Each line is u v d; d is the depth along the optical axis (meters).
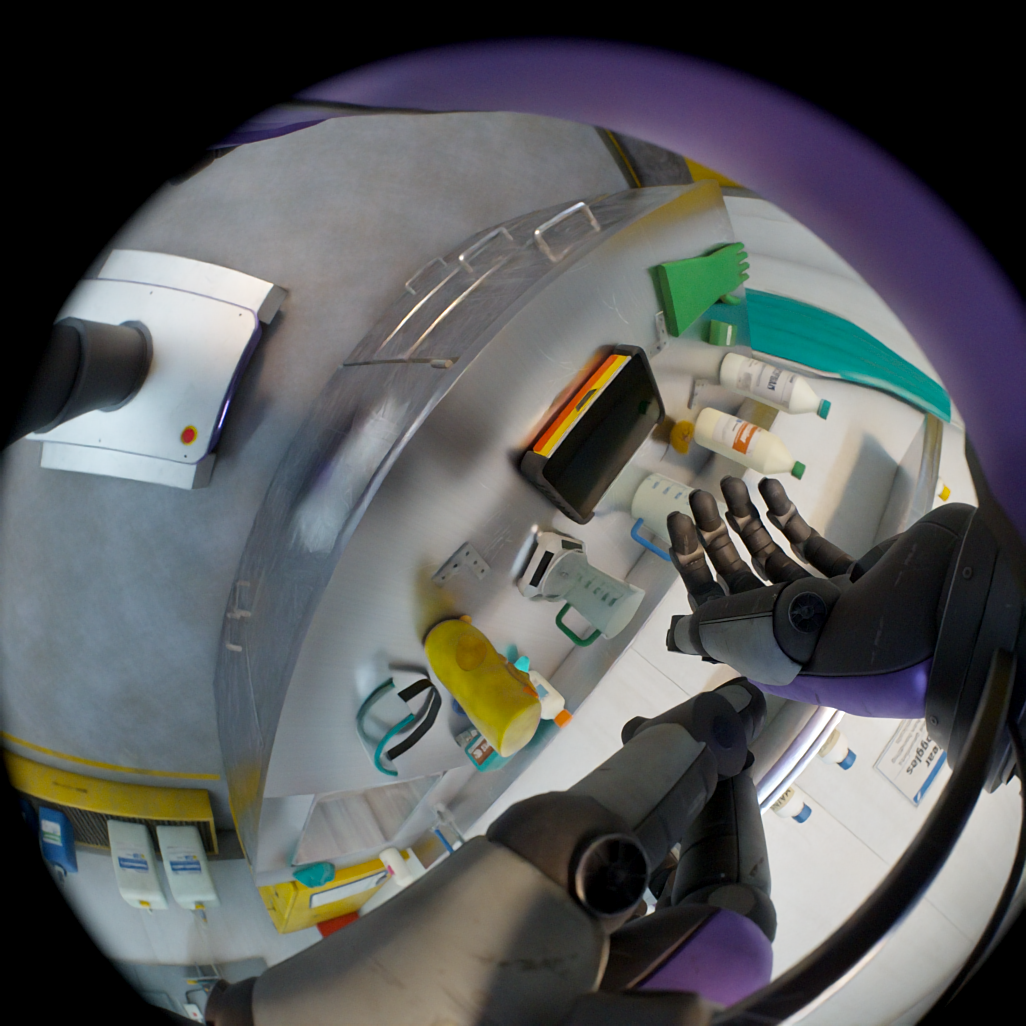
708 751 0.080
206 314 0.227
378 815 0.780
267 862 0.391
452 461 0.298
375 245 0.497
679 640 0.233
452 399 0.256
